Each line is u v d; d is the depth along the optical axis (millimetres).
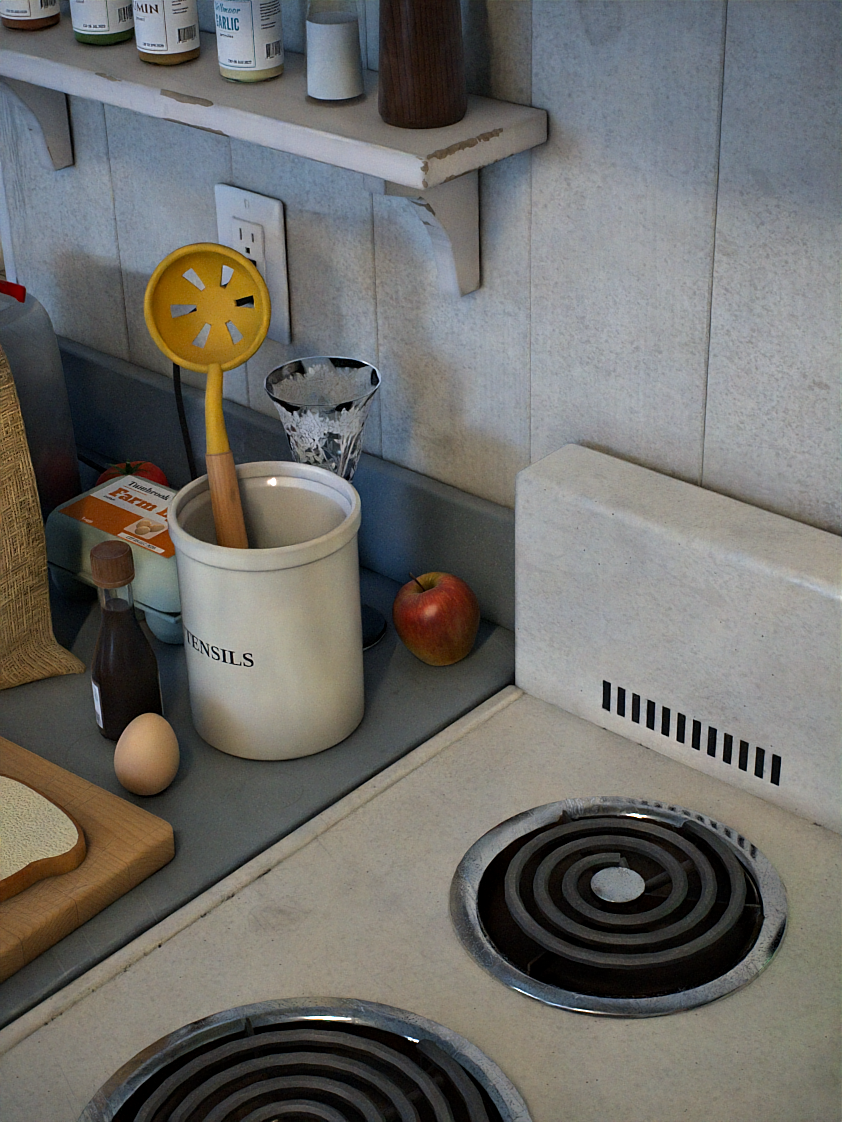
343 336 1456
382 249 1393
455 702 1352
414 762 1294
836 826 1223
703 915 1139
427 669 1389
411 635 1367
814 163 1129
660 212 1216
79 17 1382
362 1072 1036
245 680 1266
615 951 1196
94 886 1157
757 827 1231
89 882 1159
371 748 1308
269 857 1211
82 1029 1089
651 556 1238
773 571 1178
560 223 1273
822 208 1137
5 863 1155
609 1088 1042
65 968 1127
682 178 1195
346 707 1304
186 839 1228
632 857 1240
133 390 1624
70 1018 1097
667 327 1248
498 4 1237
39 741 1324
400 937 1150
